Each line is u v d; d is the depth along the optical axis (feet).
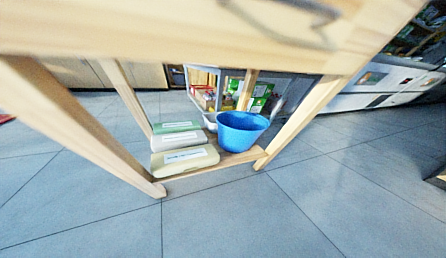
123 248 1.226
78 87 5.645
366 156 2.897
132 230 1.358
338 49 0.590
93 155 0.674
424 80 5.523
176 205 1.624
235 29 0.393
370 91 4.646
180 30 0.353
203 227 1.429
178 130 1.856
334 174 2.315
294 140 3.315
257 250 1.284
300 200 1.807
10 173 1.865
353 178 2.259
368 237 1.456
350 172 2.391
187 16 0.335
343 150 3.053
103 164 0.759
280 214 1.615
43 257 1.136
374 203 1.848
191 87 5.058
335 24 0.487
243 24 0.390
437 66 4.616
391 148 3.300
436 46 12.865
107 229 1.350
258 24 0.403
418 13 8.636
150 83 6.503
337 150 3.034
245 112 1.782
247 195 1.818
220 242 1.320
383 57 3.152
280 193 1.885
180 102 5.582
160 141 1.503
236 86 5.053
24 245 1.196
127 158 0.859
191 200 1.696
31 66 0.387
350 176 2.298
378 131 4.246
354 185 2.119
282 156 2.679
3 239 1.223
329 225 1.540
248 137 1.378
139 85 6.408
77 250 1.191
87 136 0.570
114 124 3.399
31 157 2.167
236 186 1.940
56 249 1.188
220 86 2.022
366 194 1.977
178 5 0.314
